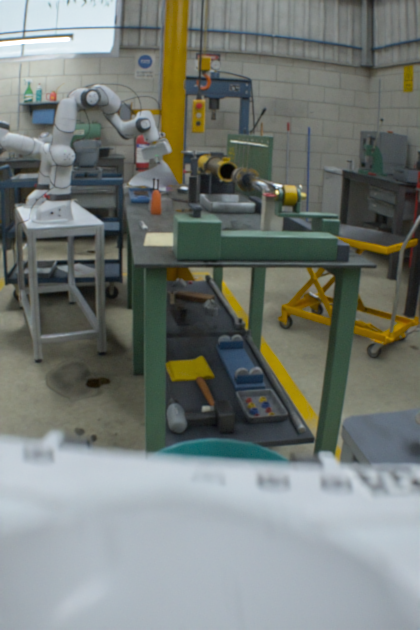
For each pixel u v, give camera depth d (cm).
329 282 356.6
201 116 251.5
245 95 524.3
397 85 540.5
